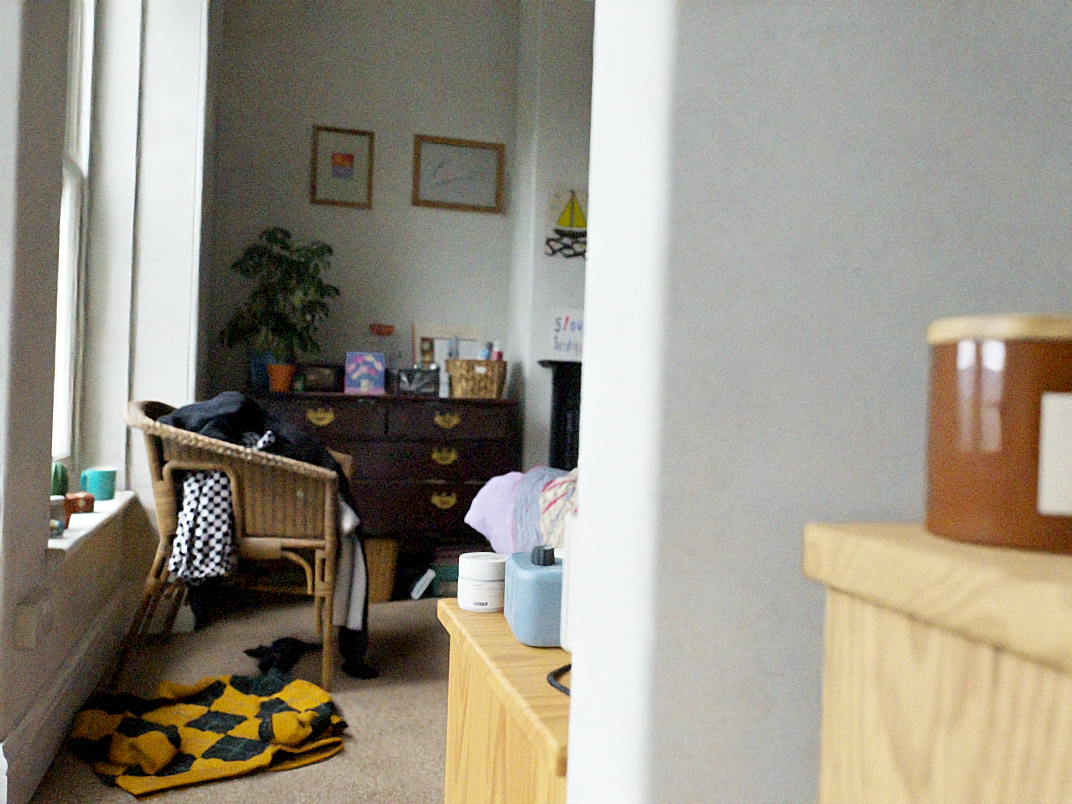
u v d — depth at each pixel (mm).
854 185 466
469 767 826
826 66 460
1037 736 305
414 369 3627
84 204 2861
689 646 442
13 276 1621
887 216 472
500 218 4086
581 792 499
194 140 3019
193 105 3017
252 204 3779
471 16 4036
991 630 313
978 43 487
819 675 464
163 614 2989
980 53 488
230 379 3762
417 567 3762
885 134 471
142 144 2973
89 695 2366
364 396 3463
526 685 667
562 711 615
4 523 1622
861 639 396
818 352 461
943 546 366
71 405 2829
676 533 440
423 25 3975
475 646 773
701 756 445
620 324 468
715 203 443
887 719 378
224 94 3742
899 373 475
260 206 3788
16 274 1629
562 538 1891
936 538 388
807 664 462
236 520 2451
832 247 463
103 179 2923
